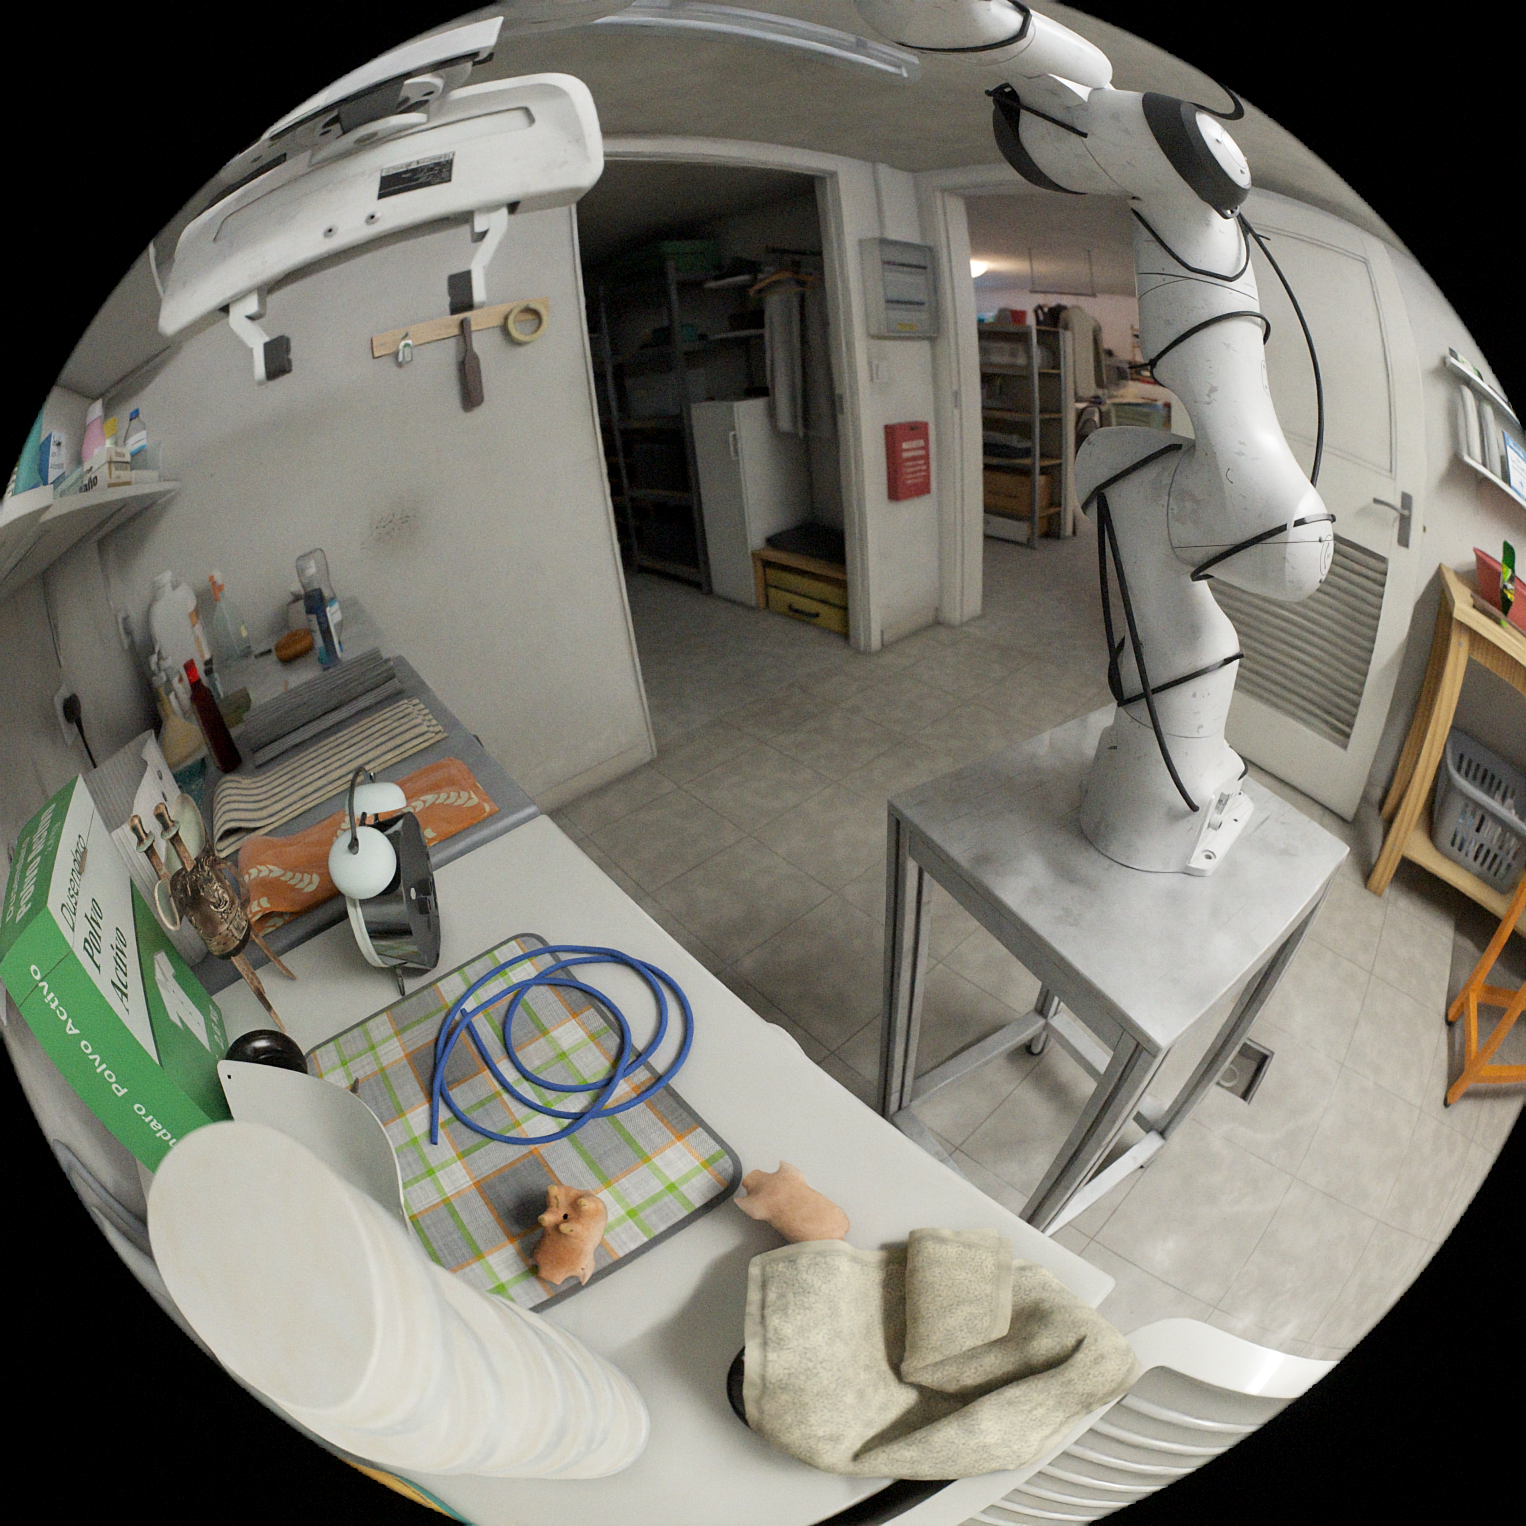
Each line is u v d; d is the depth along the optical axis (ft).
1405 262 1.865
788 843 6.197
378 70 0.209
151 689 3.445
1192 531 1.435
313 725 2.770
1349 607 5.139
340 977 1.529
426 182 0.508
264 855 1.864
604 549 6.184
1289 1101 3.292
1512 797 3.690
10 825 0.969
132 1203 0.768
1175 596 1.659
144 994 0.883
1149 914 1.820
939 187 6.147
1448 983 3.421
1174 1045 1.510
